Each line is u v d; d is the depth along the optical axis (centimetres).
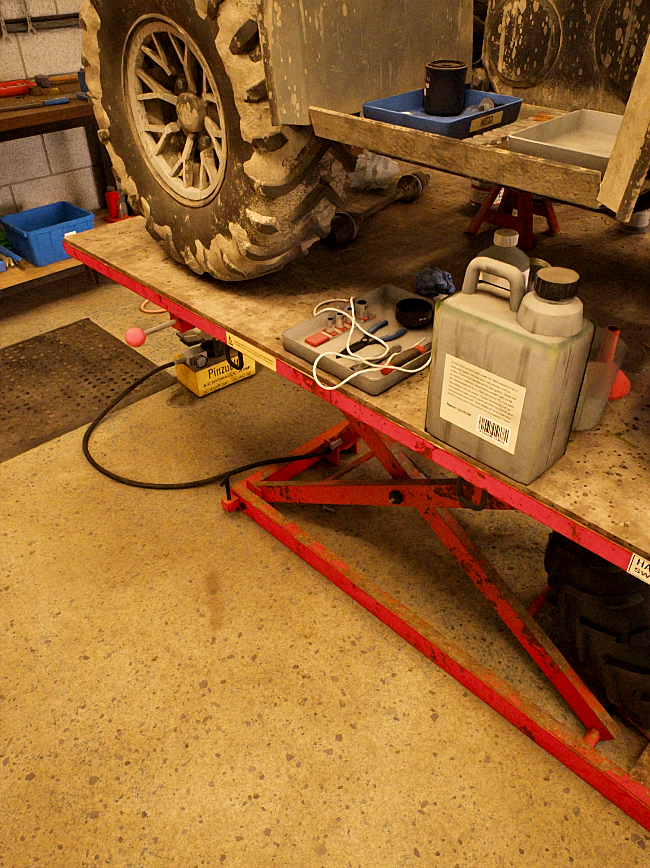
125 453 236.6
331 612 180.1
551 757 147.8
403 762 147.5
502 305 88.8
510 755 148.3
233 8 104.7
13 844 135.6
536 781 143.7
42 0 317.1
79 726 155.5
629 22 99.2
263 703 159.3
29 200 351.4
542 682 162.4
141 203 150.5
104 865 132.2
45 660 169.8
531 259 122.7
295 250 134.3
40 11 318.4
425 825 137.1
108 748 151.2
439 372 95.6
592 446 100.4
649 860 131.2
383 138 92.9
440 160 88.3
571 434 102.8
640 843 133.7
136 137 142.7
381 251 162.1
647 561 83.3
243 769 146.9
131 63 132.7
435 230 172.6
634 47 100.2
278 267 141.3
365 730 153.5
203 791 143.3
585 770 141.5
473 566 153.9
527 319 82.9
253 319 135.0
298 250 133.9
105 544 201.6
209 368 259.6
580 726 153.3
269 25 95.8
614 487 93.0
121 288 346.2
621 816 137.8
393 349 121.5
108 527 207.3
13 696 161.9
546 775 144.7
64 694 162.1
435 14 112.1
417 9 109.0
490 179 84.5
